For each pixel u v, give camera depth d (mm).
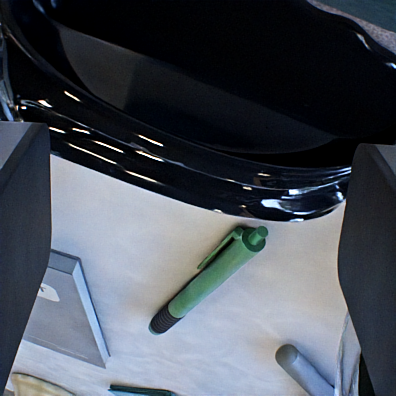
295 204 162
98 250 310
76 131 153
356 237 92
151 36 153
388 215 78
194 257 285
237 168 144
